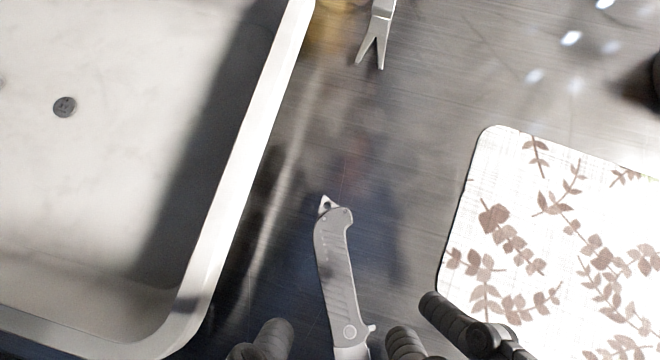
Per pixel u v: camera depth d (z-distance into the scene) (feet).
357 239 0.821
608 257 0.796
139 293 0.767
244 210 0.845
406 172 0.866
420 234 0.822
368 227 0.829
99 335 0.588
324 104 0.923
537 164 0.862
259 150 0.716
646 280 0.781
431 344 0.755
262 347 0.399
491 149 0.875
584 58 0.951
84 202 0.843
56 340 0.585
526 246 0.806
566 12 0.995
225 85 0.929
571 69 0.942
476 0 1.011
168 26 0.986
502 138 0.883
